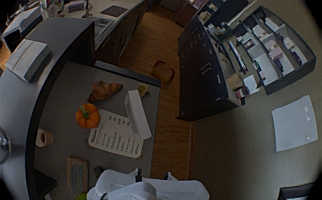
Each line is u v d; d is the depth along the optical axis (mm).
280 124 385
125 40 1374
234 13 950
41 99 112
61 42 149
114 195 65
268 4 361
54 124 239
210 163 1010
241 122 828
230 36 1124
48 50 121
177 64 1988
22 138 56
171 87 1691
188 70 1512
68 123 271
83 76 352
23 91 77
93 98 321
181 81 1637
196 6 2375
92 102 342
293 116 282
